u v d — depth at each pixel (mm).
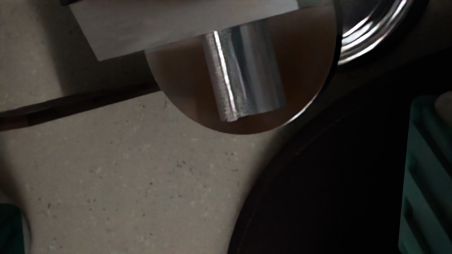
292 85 320
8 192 531
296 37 316
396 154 385
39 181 519
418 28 410
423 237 90
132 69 480
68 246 518
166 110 475
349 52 412
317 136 414
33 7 501
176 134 474
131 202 494
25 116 366
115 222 501
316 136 414
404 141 385
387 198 384
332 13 309
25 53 509
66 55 497
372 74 423
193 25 294
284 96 322
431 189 87
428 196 87
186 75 338
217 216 472
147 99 479
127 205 496
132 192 493
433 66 385
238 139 459
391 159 386
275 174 429
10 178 528
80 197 509
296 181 419
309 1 288
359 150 397
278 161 428
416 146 89
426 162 86
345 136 403
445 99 88
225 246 473
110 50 310
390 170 386
